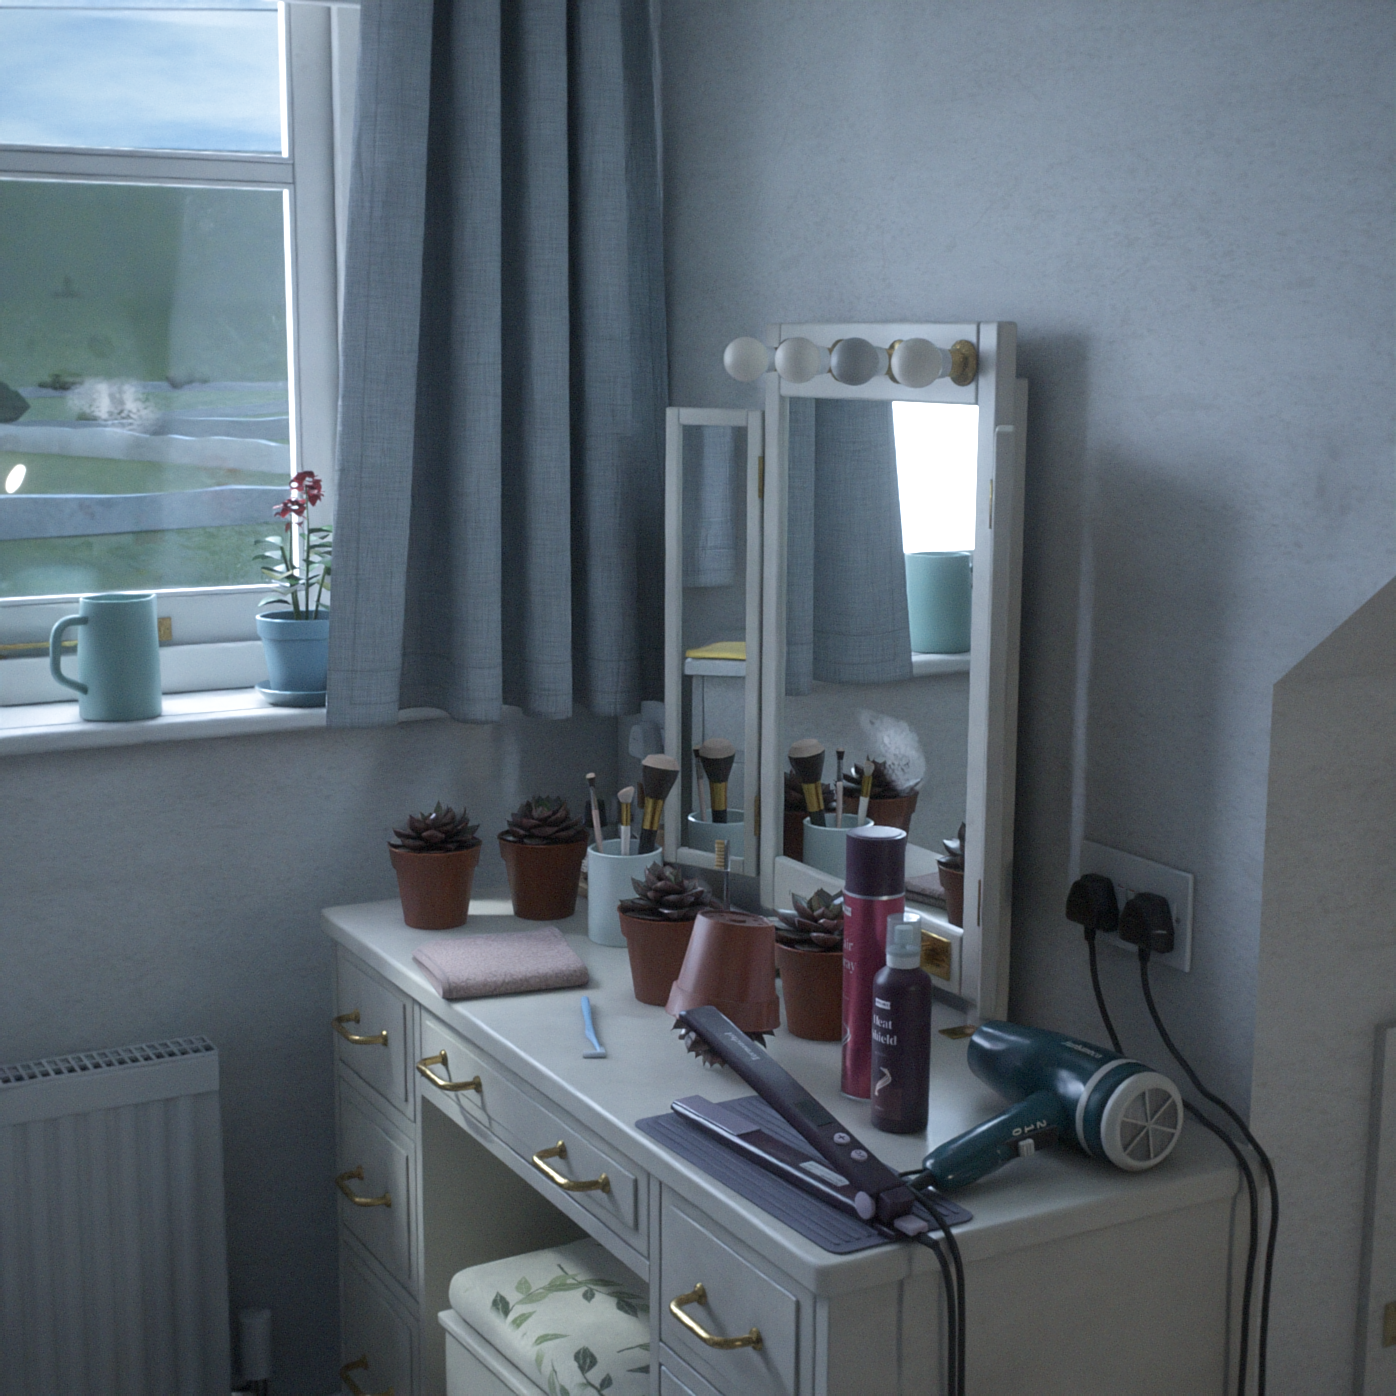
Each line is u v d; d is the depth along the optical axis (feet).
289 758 8.165
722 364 7.851
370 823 8.371
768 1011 6.079
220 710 8.007
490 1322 6.762
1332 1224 5.908
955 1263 5.002
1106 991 6.173
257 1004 8.254
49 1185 7.634
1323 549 5.291
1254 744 5.559
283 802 8.180
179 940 8.060
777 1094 5.328
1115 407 5.938
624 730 8.801
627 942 6.783
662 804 7.477
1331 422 5.235
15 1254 7.595
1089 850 6.160
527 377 7.776
